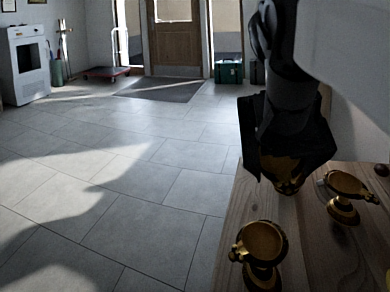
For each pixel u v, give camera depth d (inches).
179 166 65.74
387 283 11.20
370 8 4.25
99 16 184.11
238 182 21.78
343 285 11.97
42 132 85.41
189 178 59.82
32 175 58.82
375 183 17.96
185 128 90.44
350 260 13.05
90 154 71.99
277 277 12.11
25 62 131.49
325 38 5.10
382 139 23.67
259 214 17.25
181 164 66.73
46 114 103.43
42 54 126.99
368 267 12.71
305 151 9.46
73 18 176.36
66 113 105.73
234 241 14.97
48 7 153.35
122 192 54.27
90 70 167.63
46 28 151.02
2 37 109.01
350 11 4.40
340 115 40.50
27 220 44.12
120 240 39.95
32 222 43.65
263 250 12.56
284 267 12.92
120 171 63.40
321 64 5.29
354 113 33.22
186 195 53.00
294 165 11.85
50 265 35.58
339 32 4.63
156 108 112.10
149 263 35.46
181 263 35.27
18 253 37.73
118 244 39.09
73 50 174.57
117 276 33.61
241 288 12.05
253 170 10.56
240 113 12.47
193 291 31.22
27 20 136.51
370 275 12.36
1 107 103.13
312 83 7.99
